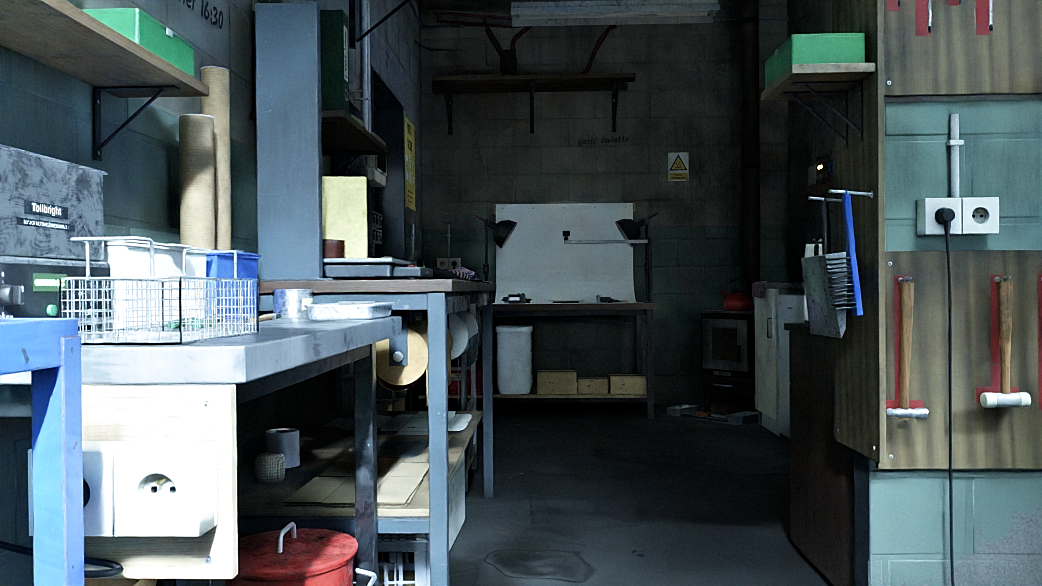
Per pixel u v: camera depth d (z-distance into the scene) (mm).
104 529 807
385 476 2157
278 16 1842
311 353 1104
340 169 3525
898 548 1991
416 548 2092
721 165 6073
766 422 5007
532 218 6043
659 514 3125
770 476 3738
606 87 5959
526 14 5070
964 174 1979
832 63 1897
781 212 6060
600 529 2936
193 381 862
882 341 1888
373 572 1726
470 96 6128
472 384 3931
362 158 3494
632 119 6092
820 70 1898
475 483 3649
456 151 6135
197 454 803
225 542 849
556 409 5872
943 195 1981
